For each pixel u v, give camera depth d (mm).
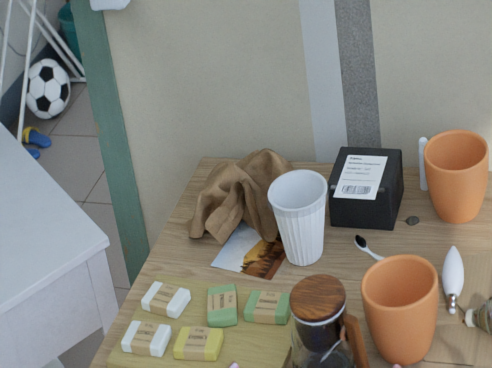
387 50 1733
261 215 1755
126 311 1623
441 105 1747
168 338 1522
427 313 1369
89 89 1977
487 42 1661
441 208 1647
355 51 1755
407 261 1449
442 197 1628
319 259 1648
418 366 1410
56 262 1853
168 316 1571
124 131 2002
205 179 1895
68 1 4576
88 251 1871
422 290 1449
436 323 1478
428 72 1726
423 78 1735
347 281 1591
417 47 1711
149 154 2018
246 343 1497
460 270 1503
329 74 1795
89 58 1941
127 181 2055
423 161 1720
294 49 1795
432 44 1699
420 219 1685
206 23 1830
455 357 1410
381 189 1634
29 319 1852
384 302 1467
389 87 1766
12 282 1825
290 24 1774
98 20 1892
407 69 1737
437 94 1740
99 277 1928
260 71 1840
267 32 1797
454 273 1497
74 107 4199
